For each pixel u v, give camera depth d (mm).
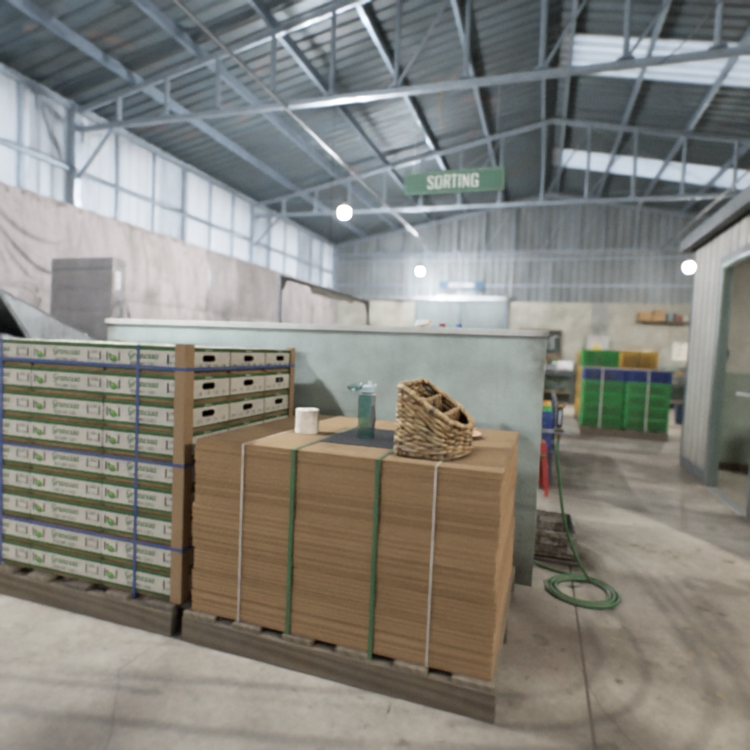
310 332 2925
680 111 8202
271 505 1889
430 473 1692
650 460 6041
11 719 1558
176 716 1599
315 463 1829
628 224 12943
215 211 9888
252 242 11055
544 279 13611
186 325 3171
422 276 14654
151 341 3271
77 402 2181
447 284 14337
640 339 12838
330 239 15024
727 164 9458
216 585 1975
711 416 4853
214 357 2193
